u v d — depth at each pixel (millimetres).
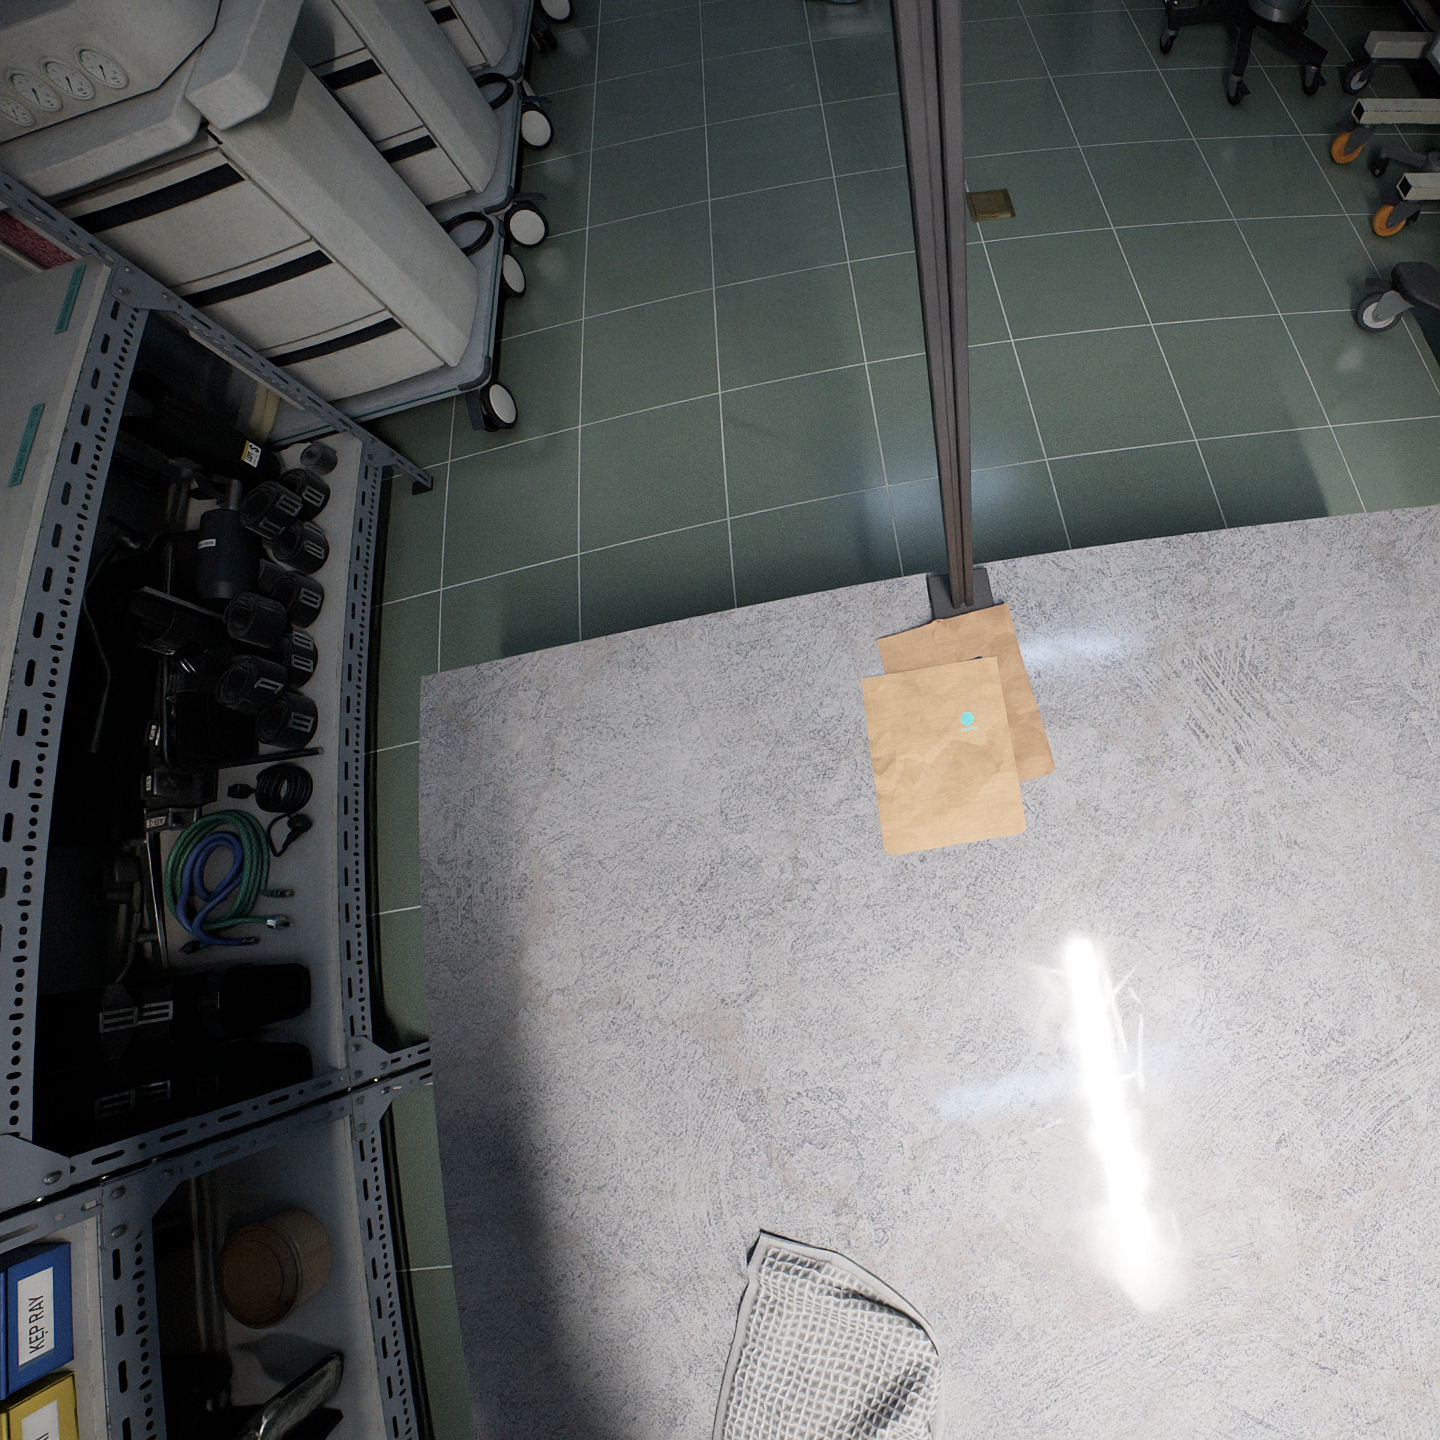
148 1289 623
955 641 586
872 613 600
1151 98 1750
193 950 970
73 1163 588
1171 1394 460
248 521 1047
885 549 1399
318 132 914
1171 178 1668
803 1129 506
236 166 809
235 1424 796
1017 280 1570
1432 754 577
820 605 602
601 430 1468
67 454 699
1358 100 1530
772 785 566
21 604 637
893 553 1397
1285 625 602
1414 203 1511
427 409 1489
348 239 994
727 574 1386
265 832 1040
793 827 559
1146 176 1667
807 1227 489
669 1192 492
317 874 1026
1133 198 1645
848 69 1770
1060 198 1641
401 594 1377
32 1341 524
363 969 1048
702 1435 449
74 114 684
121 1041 793
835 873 551
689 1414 453
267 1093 829
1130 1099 513
